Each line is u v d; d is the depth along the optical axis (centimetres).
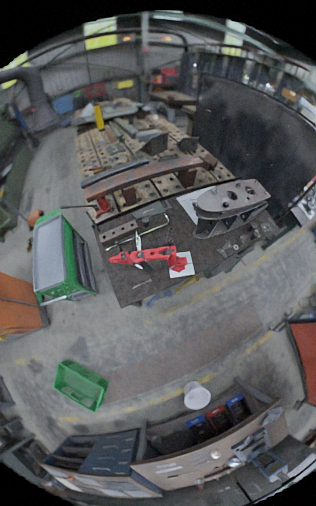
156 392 142.7
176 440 101.3
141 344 161.4
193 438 102.3
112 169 110.4
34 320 130.9
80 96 264.6
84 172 138.2
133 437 99.4
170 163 107.3
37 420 102.5
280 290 183.6
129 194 109.1
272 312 174.0
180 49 164.4
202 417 109.7
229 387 143.8
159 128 176.7
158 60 219.5
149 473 44.1
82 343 157.8
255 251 201.1
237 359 155.8
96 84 244.1
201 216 81.4
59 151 285.1
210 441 62.5
